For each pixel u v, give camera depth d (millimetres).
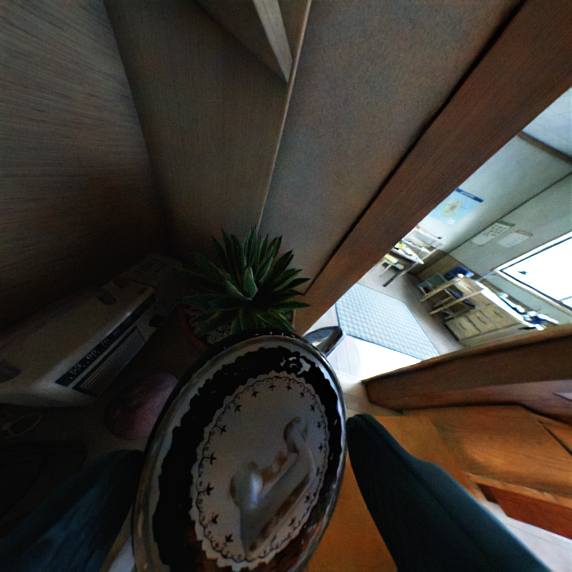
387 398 1344
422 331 2731
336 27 261
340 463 75
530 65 265
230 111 287
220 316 283
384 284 3382
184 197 392
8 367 188
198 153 331
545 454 903
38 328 194
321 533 69
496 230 3597
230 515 54
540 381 808
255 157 320
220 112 290
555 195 3173
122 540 230
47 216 252
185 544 53
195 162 341
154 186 382
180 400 61
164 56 266
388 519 55
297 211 423
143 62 274
